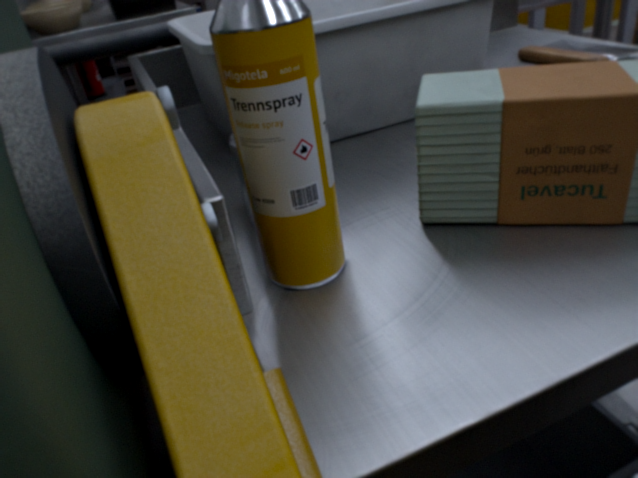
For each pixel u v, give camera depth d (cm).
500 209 43.4
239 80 32.2
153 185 21.3
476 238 43.4
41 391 13.8
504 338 33.2
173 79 87.4
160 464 27.8
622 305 34.2
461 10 63.7
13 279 14.4
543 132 39.2
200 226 20.9
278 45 30.9
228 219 34.7
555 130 38.9
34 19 183.7
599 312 34.0
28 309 14.8
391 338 34.7
